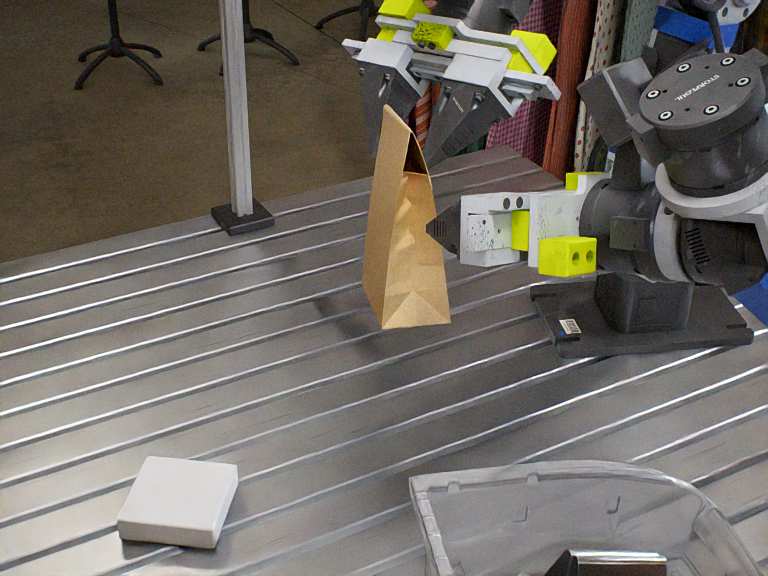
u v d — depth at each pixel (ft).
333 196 4.701
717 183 1.869
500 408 3.493
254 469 3.232
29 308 3.934
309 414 3.452
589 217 2.178
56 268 4.178
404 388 3.583
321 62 14.439
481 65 2.538
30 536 2.990
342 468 3.242
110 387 3.590
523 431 3.398
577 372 3.661
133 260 4.227
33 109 12.993
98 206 10.980
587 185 2.200
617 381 3.623
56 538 2.985
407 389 3.592
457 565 2.719
